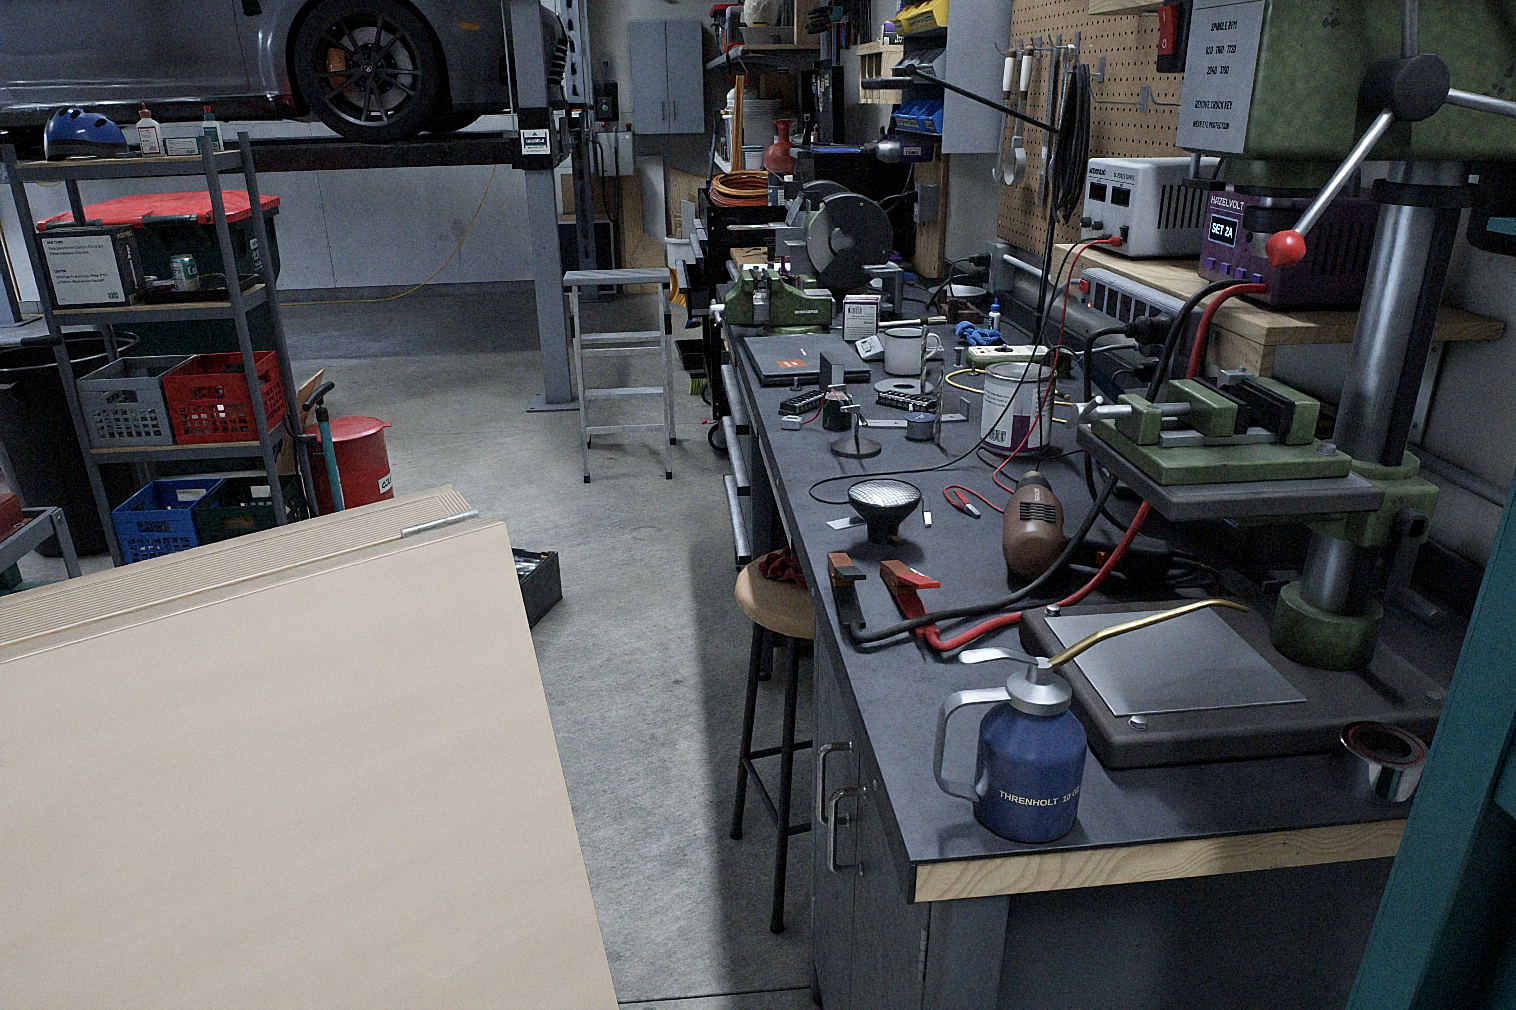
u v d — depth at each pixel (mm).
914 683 951
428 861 734
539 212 4638
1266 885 840
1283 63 667
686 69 7101
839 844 1302
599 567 3297
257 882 664
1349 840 770
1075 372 1976
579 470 4145
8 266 7408
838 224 2434
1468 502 1061
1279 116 681
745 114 5499
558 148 4889
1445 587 1076
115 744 611
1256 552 1165
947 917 770
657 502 3811
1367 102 673
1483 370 1031
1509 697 520
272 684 664
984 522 1300
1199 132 751
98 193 7276
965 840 750
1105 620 981
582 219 7398
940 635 1033
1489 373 1023
